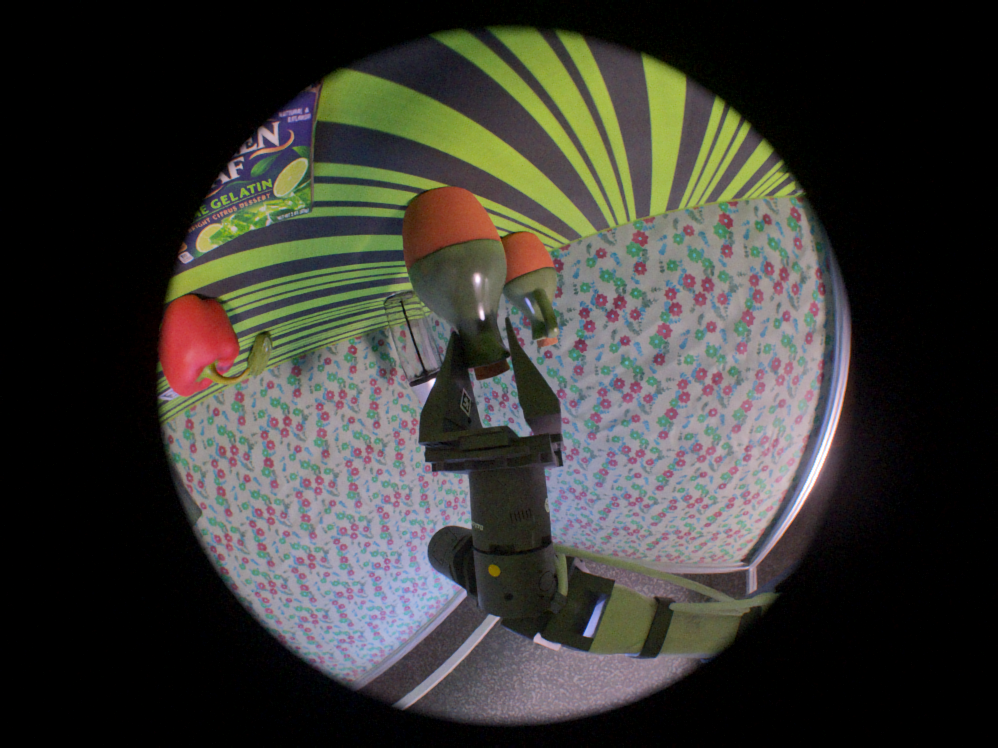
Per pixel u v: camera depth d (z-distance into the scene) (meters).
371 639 0.268
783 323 0.160
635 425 0.406
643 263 0.293
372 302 0.323
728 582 0.316
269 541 0.209
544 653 0.398
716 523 0.321
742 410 0.252
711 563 0.338
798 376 0.154
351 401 0.482
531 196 0.171
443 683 0.258
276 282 0.117
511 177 0.132
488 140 0.084
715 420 0.294
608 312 0.364
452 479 0.705
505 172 0.124
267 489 0.256
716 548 0.325
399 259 0.219
